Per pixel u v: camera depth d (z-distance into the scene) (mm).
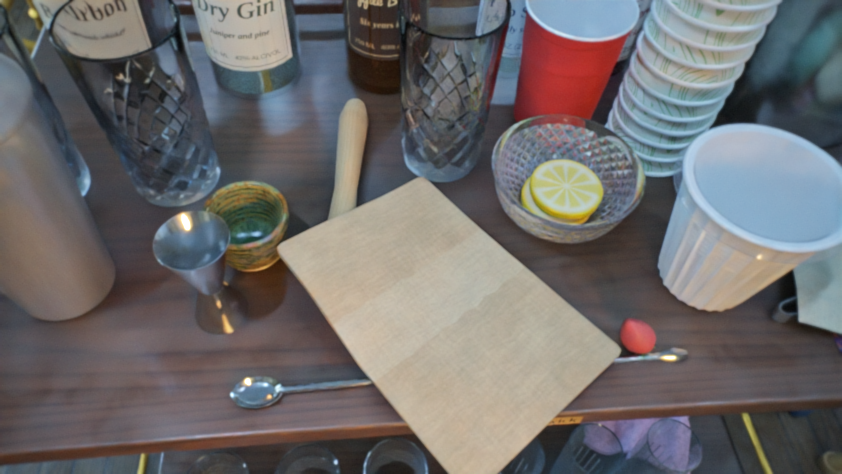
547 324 457
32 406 415
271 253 459
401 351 436
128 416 413
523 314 461
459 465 398
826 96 527
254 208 483
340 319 435
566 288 484
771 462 1260
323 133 569
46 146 358
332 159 552
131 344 443
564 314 463
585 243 509
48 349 438
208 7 514
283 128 571
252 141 560
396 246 482
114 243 491
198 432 409
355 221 483
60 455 405
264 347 445
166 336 447
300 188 531
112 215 507
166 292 468
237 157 548
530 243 507
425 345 440
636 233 517
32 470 1196
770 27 516
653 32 475
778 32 512
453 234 502
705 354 456
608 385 439
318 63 625
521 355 439
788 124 562
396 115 587
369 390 430
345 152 527
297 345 447
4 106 323
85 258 422
